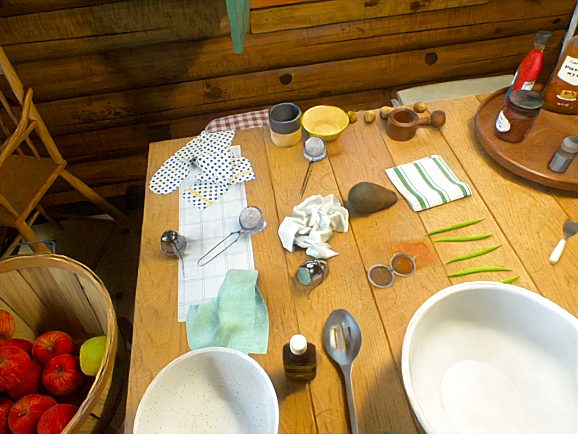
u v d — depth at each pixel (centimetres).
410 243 82.2
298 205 90.0
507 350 65.1
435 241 81.5
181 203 92.6
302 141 103.7
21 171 131.0
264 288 77.7
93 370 79.1
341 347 69.5
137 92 148.8
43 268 88.4
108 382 73.2
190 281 79.5
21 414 75.6
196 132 164.7
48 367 79.7
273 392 57.2
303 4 133.0
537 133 95.2
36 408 75.1
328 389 65.4
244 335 71.8
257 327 72.6
